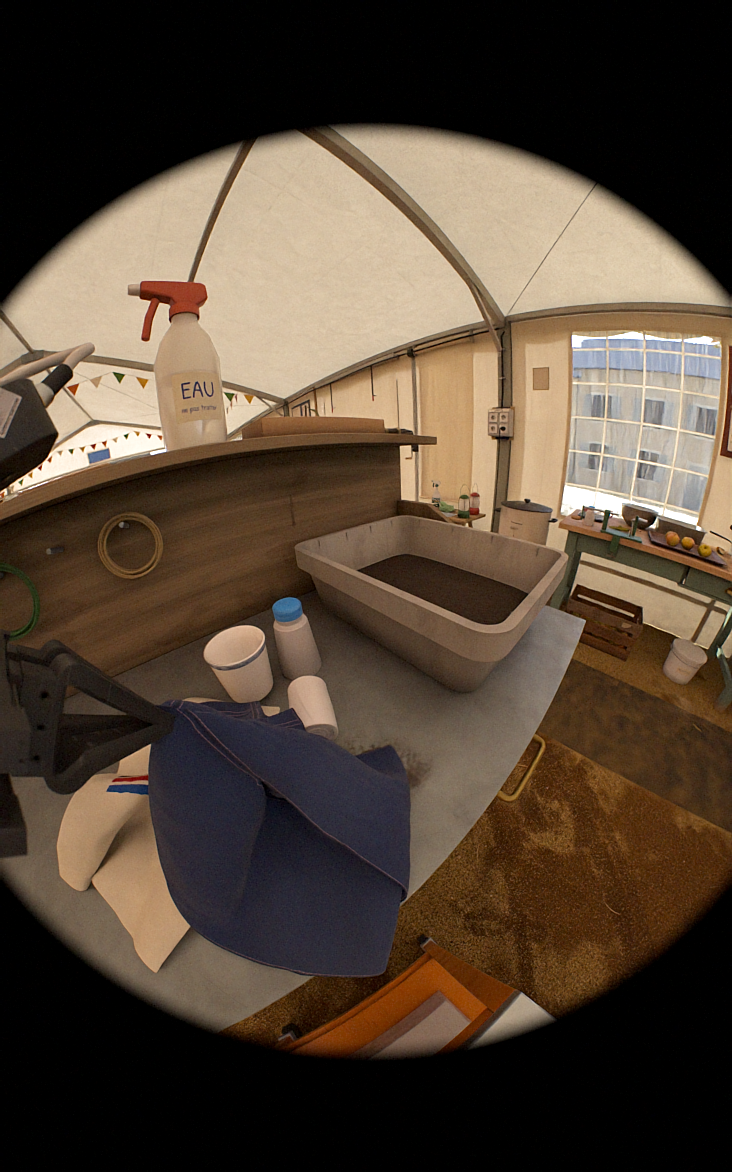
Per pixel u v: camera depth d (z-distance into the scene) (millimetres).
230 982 71
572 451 1615
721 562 719
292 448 390
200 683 356
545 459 1806
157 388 243
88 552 288
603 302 907
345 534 550
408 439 495
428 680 353
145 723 108
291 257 1127
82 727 83
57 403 2809
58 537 250
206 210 620
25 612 232
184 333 217
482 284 1164
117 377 2274
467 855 631
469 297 1357
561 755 886
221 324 1920
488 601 433
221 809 126
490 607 416
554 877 499
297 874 146
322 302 1652
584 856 524
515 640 255
